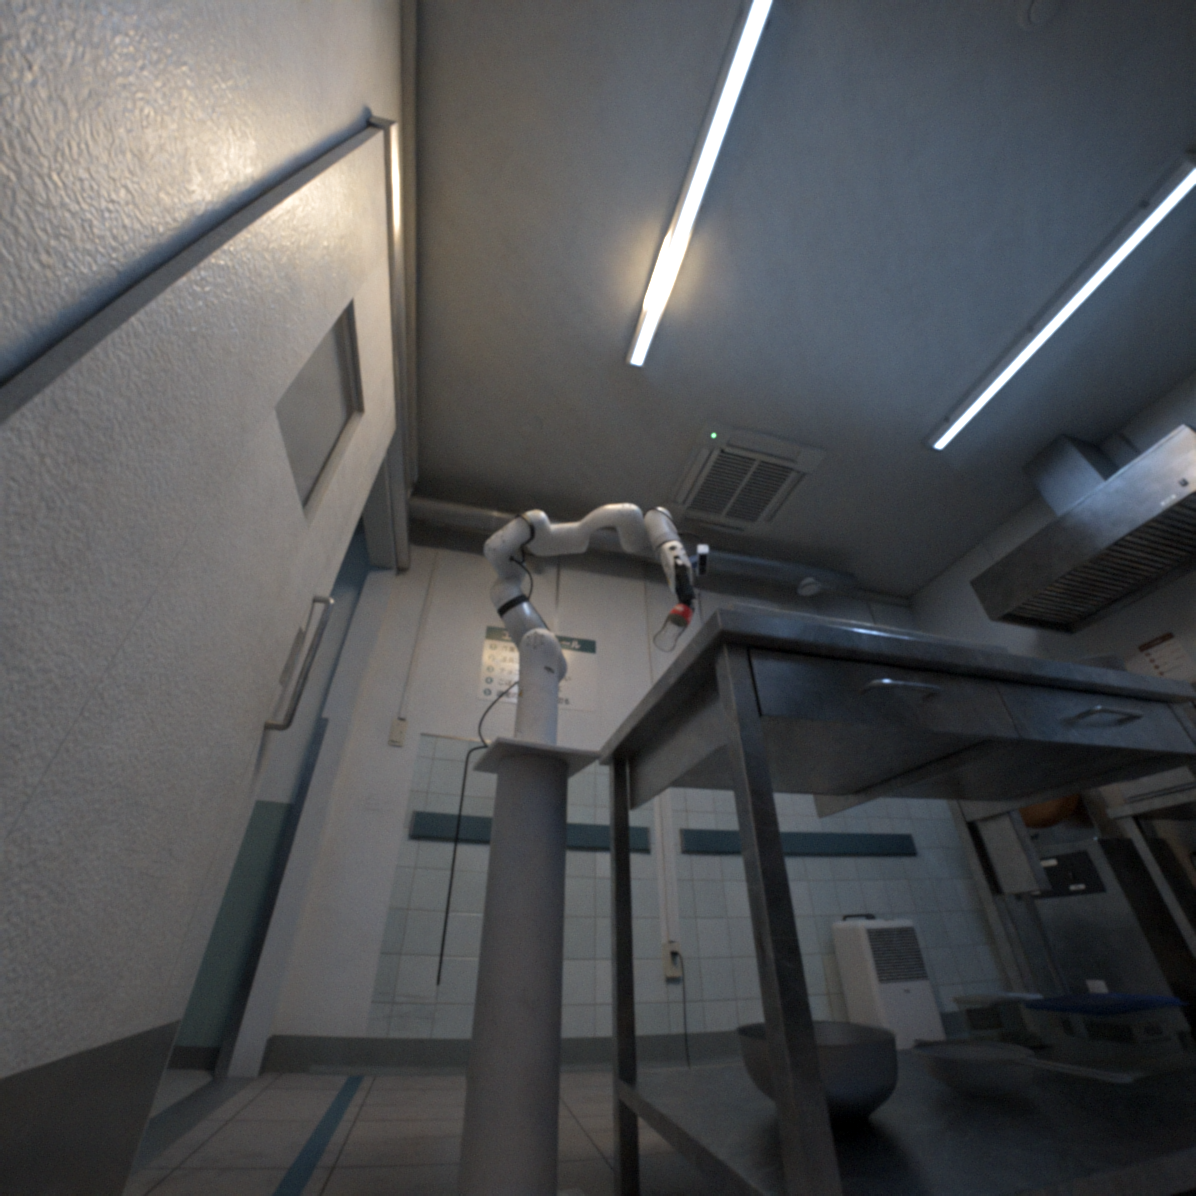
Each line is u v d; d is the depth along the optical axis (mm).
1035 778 1049
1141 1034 736
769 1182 465
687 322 2025
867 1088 591
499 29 1312
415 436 2429
